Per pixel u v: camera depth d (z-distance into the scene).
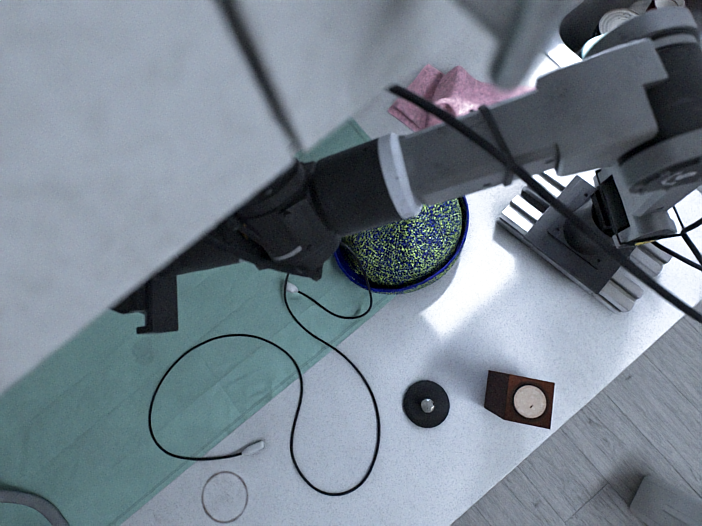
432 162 0.269
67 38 0.062
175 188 0.106
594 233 0.247
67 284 0.107
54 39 0.061
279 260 0.319
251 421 0.653
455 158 0.264
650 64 0.232
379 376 0.651
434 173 0.268
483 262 0.674
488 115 0.258
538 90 0.253
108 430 0.669
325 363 0.662
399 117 0.737
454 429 0.626
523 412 0.514
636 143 0.238
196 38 0.077
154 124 0.086
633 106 0.230
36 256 0.092
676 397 1.420
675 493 1.210
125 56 0.070
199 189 0.113
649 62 0.232
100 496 0.648
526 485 1.404
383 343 0.661
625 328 0.635
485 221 0.688
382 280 0.647
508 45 0.088
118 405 0.675
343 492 0.618
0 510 0.657
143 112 0.082
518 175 0.247
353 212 0.280
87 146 0.079
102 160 0.084
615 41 0.251
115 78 0.072
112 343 0.698
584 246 0.590
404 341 0.659
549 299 0.653
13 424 0.683
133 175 0.093
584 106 0.239
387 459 0.625
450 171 0.264
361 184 0.271
